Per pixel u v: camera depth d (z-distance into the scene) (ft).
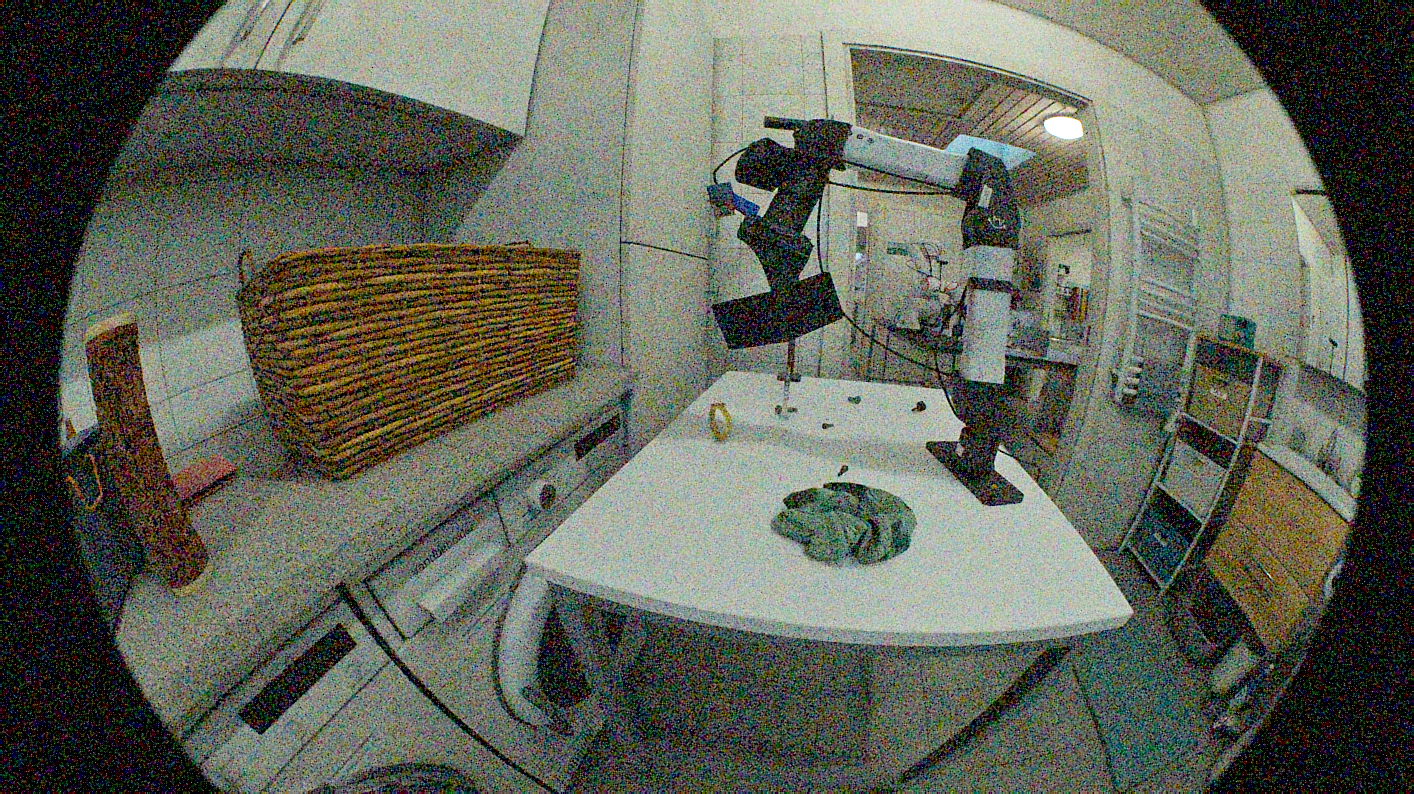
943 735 1.988
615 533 1.247
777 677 2.916
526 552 1.607
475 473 1.144
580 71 1.844
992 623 0.769
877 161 1.337
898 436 2.111
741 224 1.554
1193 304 2.328
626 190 2.096
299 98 0.605
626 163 2.036
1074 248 10.874
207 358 0.933
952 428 2.229
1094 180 2.648
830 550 1.107
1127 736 0.984
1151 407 2.814
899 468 1.724
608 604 1.083
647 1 1.571
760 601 0.959
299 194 1.310
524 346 1.722
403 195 2.193
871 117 6.892
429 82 1.170
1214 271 2.116
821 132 1.339
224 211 0.790
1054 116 4.152
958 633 0.772
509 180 2.216
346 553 0.642
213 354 0.976
